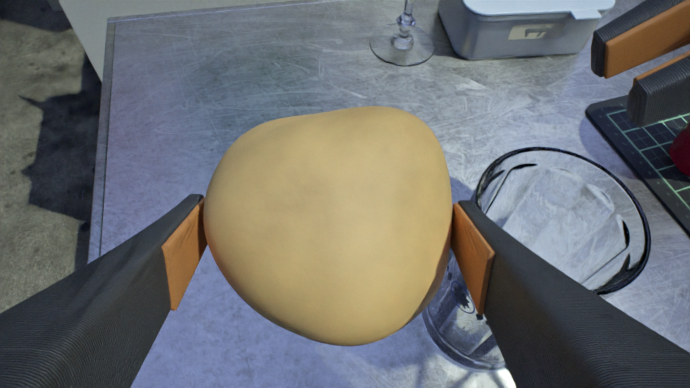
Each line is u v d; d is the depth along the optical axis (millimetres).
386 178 87
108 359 61
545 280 71
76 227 1202
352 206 84
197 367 316
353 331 84
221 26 521
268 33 519
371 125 92
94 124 1399
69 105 1436
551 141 450
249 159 90
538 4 467
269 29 523
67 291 63
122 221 376
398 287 85
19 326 55
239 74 479
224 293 346
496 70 504
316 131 91
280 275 83
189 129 434
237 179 88
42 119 1399
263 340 329
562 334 59
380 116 94
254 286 86
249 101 458
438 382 319
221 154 420
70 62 1543
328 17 541
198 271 355
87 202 1246
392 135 91
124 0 559
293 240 82
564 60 520
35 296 62
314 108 458
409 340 334
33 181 1274
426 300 94
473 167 427
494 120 462
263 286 85
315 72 487
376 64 499
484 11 455
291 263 83
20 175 1283
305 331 87
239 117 446
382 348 330
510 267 76
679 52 540
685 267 380
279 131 95
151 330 76
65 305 60
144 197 390
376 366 323
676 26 86
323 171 85
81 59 1554
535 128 459
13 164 1302
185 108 449
